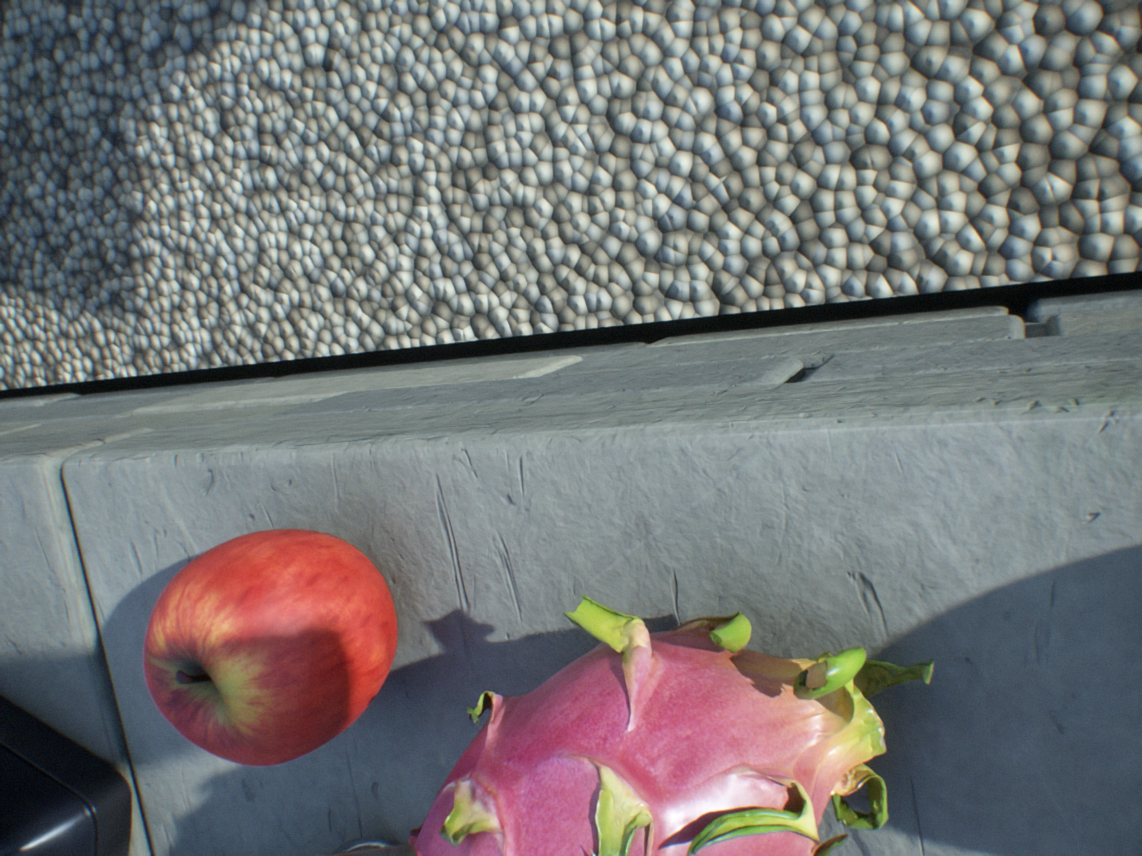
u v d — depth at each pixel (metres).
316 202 0.832
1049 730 0.209
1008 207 0.596
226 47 0.839
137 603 0.339
